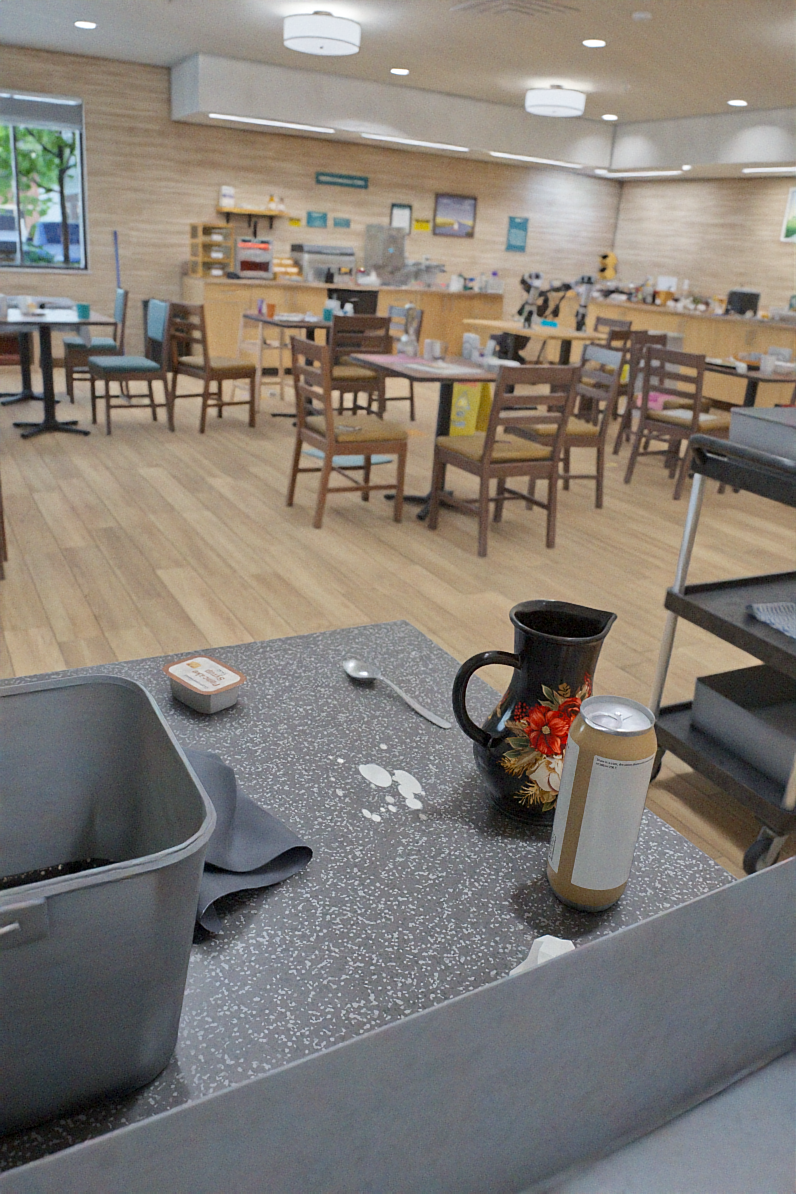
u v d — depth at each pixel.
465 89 8.086
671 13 5.101
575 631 0.640
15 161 7.692
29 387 6.730
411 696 0.808
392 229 8.951
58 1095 0.387
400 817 0.635
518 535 4.352
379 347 6.735
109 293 8.405
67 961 0.353
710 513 5.019
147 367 5.780
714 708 2.198
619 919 0.550
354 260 8.871
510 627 3.269
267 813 0.602
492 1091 0.344
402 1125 0.323
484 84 7.776
